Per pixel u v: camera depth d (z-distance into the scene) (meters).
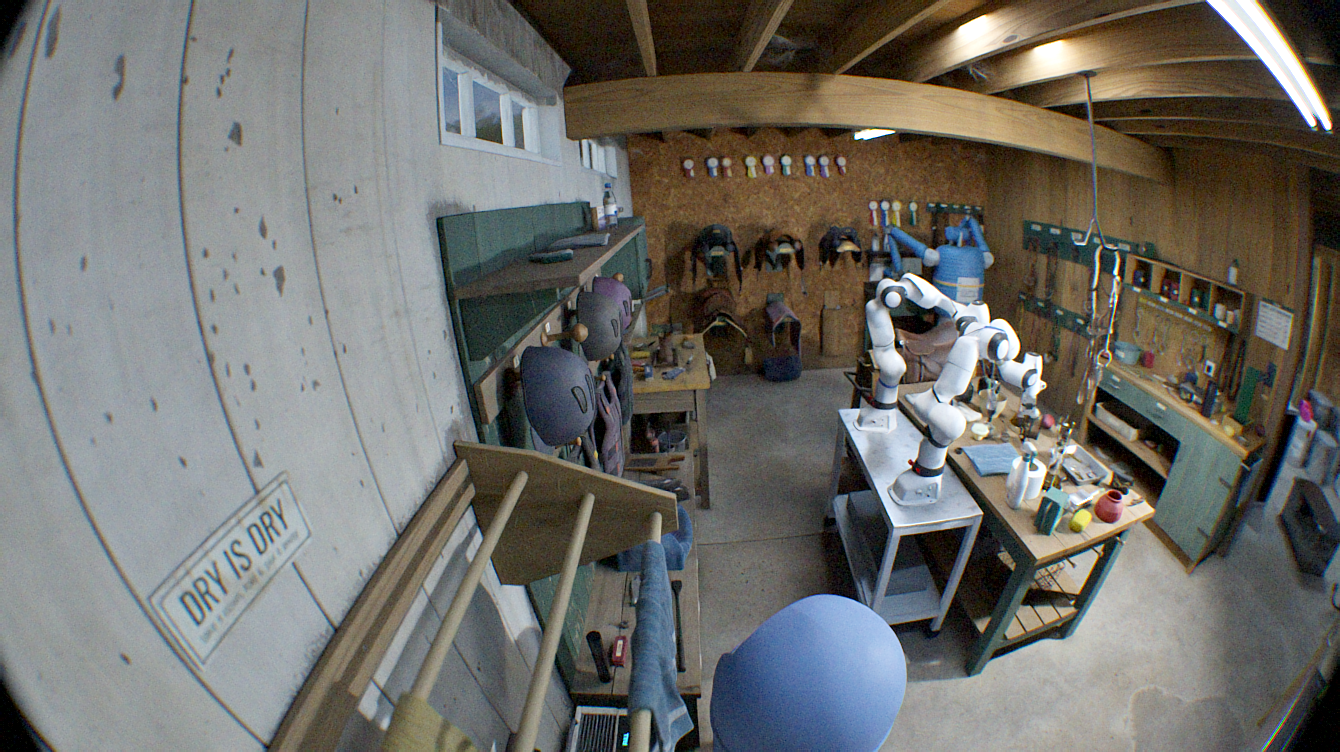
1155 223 1.933
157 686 0.143
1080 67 0.976
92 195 0.139
